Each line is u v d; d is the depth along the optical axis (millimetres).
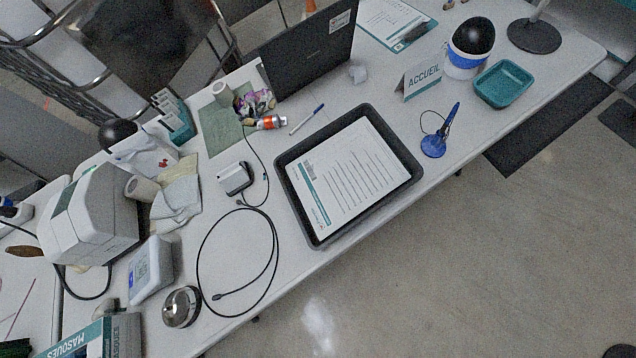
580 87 1369
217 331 441
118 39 902
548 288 975
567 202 1110
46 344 477
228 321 445
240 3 1137
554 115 1315
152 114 1156
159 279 442
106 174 520
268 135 628
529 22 623
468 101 578
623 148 1176
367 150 543
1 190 1264
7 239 622
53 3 714
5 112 1214
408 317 1015
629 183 1098
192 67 1306
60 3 730
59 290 532
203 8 1238
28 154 1283
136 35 961
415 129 566
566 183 1149
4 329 506
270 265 479
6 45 707
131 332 440
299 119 636
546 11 1645
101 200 475
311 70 632
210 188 584
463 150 523
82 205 431
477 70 605
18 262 581
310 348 1021
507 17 691
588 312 915
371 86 648
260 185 565
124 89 1002
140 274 466
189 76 1302
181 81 1262
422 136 555
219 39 1439
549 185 1158
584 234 1038
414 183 468
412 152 541
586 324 900
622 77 1288
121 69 941
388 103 613
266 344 1053
